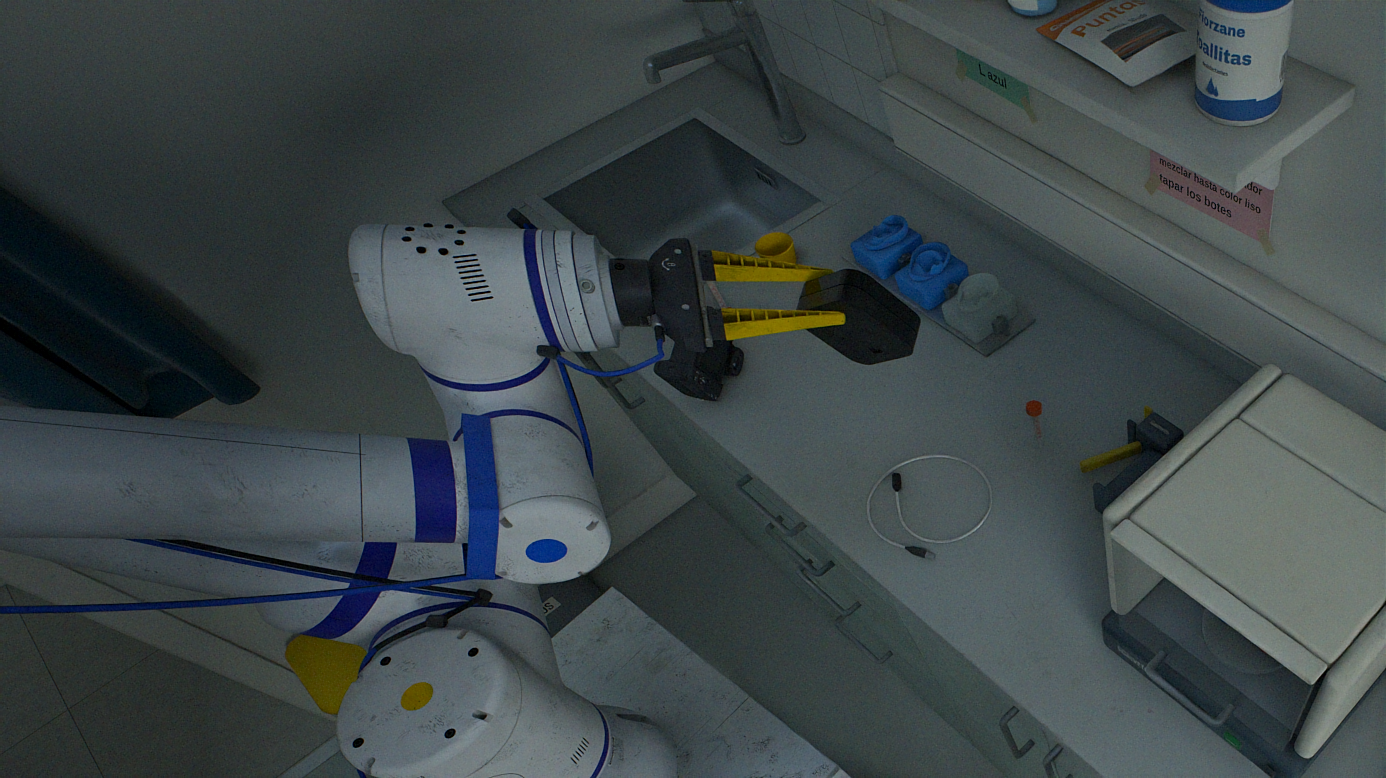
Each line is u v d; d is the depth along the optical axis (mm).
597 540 710
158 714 1959
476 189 1465
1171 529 793
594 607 1132
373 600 789
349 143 1314
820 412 1216
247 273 1312
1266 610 752
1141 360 1264
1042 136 1177
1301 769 896
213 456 550
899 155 1439
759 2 1408
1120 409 1218
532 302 662
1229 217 1040
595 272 678
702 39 1317
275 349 1397
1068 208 1172
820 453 1180
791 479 1159
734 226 1690
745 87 1608
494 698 763
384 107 1321
